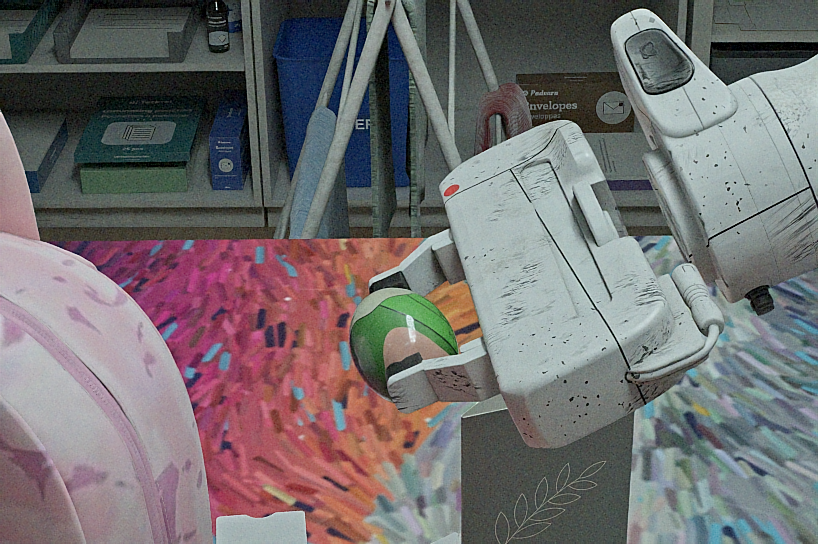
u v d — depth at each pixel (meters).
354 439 1.194
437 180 3.377
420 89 1.620
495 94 2.205
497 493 0.962
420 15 1.917
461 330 1.328
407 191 3.333
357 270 1.421
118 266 1.435
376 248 1.456
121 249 1.463
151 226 3.379
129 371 0.746
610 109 3.550
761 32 3.210
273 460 1.172
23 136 3.475
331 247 1.460
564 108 3.546
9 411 0.699
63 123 3.553
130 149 3.309
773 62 3.234
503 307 0.679
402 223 3.358
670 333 0.639
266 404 1.236
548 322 0.657
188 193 3.343
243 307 1.367
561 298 0.668
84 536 0.720
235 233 3.349
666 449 1.175
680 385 1.250
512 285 0.691
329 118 2.170
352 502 1.126
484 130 2.175
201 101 3.525
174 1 3.471
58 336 0.731
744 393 1.238
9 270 0.746
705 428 1.198
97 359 0.737
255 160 3.267
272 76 3.322
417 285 0.765
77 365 0.729
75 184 3.391
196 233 3.352
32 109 3.738
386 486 1.142
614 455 0.980
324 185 1.652
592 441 0.969
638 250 0.676
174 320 1.350
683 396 1.236
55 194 3.350
